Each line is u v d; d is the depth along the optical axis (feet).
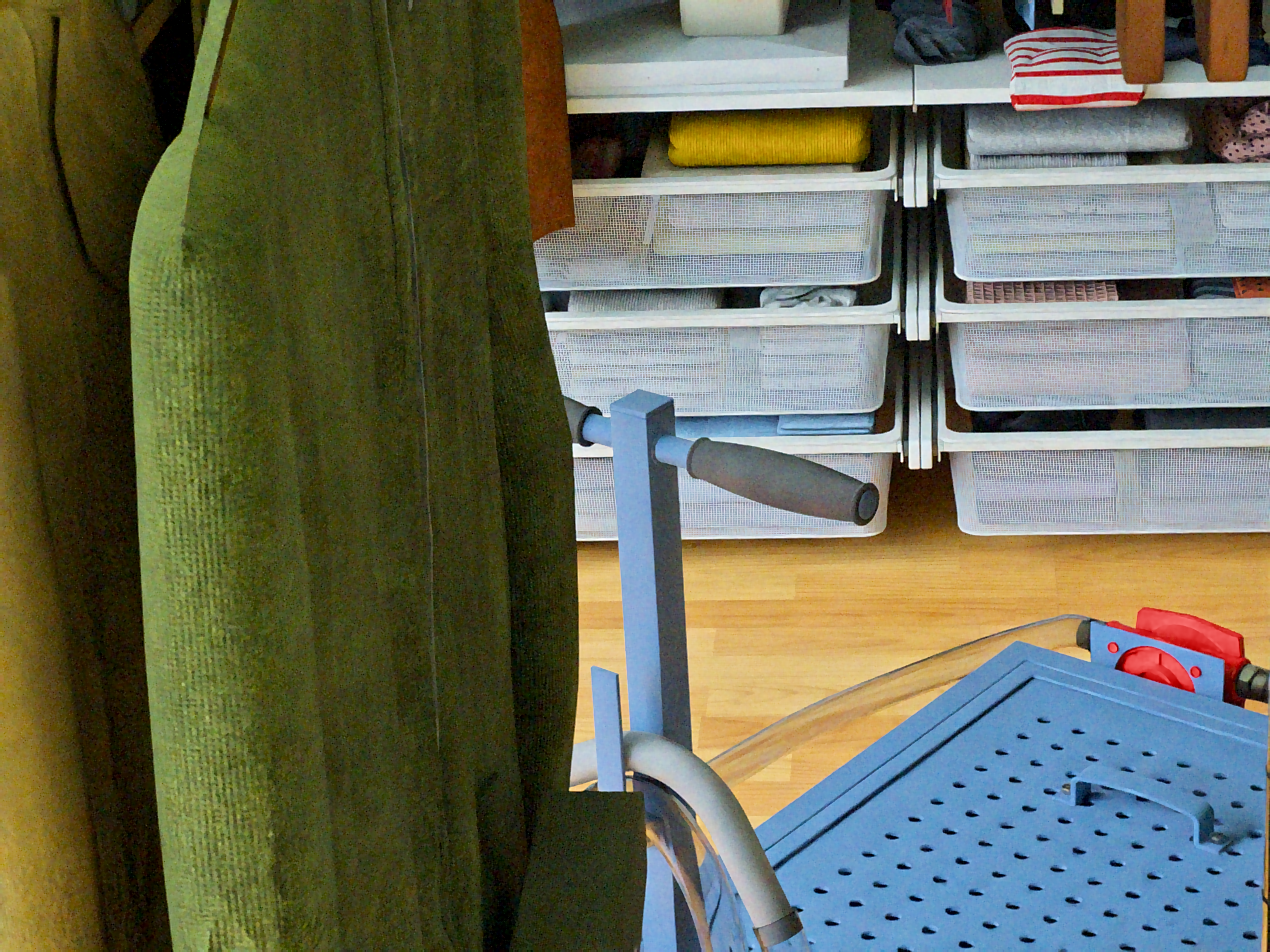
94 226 2.974
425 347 3.474
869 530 11.632
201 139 2.629
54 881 2.783
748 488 6.459
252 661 2.657
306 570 2.752
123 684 3.161
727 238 11.211
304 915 2.765
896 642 11.234
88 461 2.964
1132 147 10.879
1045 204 10.990
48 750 2.746
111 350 3.062
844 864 8.815
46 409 2.895
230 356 2.586
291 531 2.688
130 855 3.149
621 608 11.592
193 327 2.581
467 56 3.980
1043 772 9.210
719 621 11.455
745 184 10.975
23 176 2.820
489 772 4.059
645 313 11.234
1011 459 11.402
